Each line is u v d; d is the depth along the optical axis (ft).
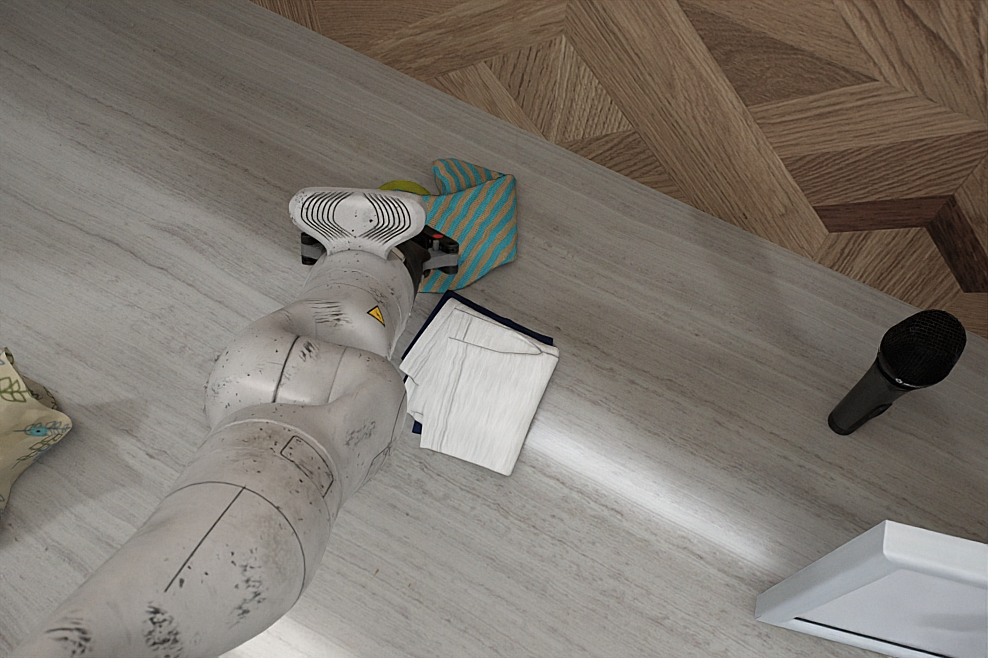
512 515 2.532
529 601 2.443
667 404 2.651
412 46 2.968
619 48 2.501
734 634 2.407
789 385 2.670
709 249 2.844
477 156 2.987
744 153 2.588
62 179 2.968
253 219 2.905
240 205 2.925
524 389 2.570
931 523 2.513
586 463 2.586
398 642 2.408
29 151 3.010
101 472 2.594
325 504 1.337
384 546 2.503
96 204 2.931
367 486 2.568
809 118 2.364
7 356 2.490
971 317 2.675
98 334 2.757
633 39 2.448
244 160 2.990
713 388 2.669
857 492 2.547
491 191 2.811
